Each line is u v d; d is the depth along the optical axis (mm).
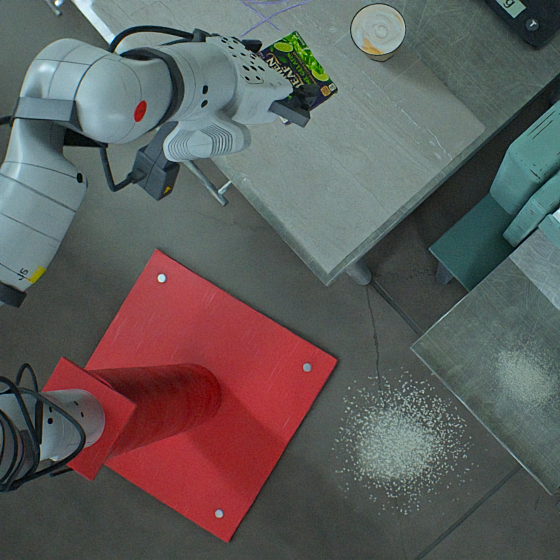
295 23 1327
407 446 2058
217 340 2081
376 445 2058
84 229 2133
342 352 2093
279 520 2030
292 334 2085
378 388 2081
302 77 1056
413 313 2109
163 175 917
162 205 2144
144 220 2138
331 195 1287
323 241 1277
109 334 2080
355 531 2027
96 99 691
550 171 1150
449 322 1391
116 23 1326
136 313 2089
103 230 2133
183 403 1715
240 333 2084
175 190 2150
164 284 2100
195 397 1816
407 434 2063
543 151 1150
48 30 2213
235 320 2089
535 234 1396
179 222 2138
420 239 2137
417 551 2021
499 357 1383
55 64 705
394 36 1243
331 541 2023
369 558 2018
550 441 1363
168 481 2027
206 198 2148
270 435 2047
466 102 1314
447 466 2053
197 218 2140
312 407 2072
